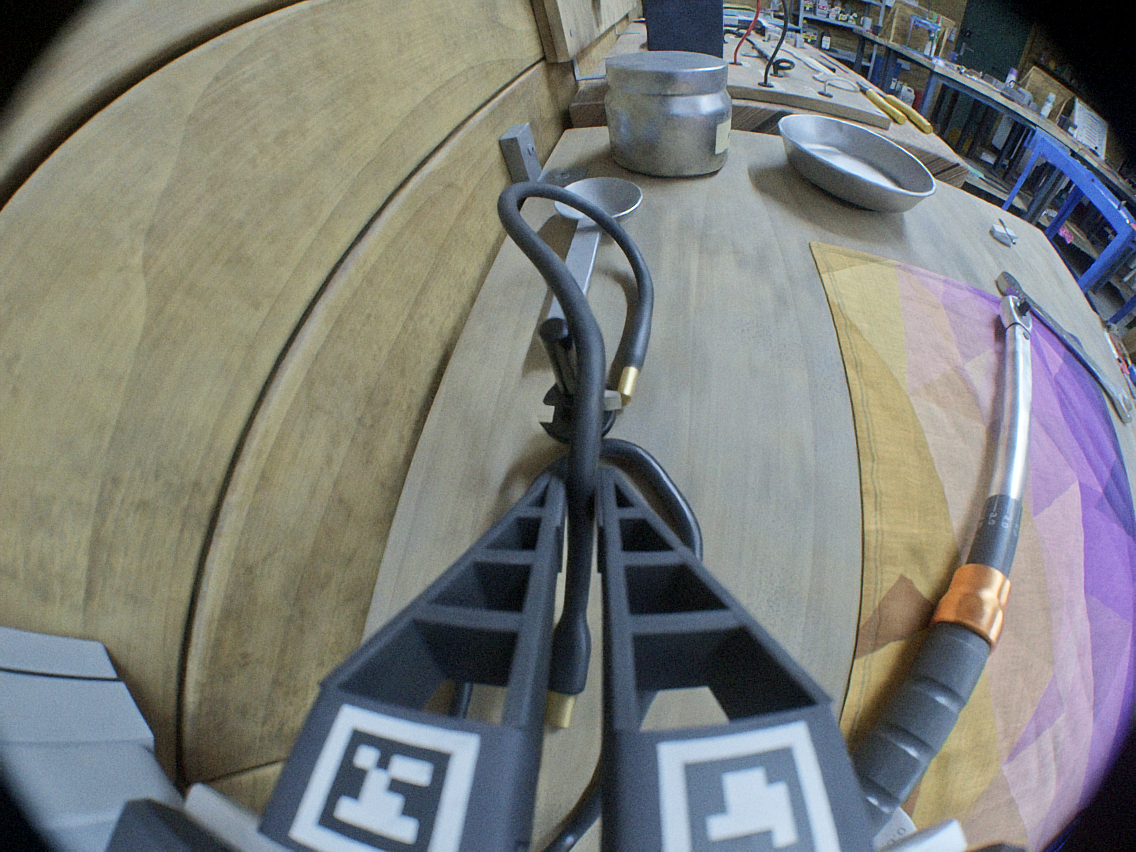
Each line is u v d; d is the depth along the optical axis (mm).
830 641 92
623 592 54
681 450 131
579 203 153
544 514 76
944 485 97
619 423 141
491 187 195
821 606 98
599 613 115
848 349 129
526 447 145
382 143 108
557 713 95
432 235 155
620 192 186
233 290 73
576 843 81
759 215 173
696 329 150
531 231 104
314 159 83
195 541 70
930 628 77
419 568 134
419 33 96
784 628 99
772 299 148
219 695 70
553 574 69
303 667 107
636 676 53
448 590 57
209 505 75
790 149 161
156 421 58
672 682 54
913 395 114
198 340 66
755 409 130
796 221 167
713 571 112
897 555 95
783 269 154
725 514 119
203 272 63
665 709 97
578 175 217
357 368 129
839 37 1498
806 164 156
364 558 143
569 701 96
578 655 98
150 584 55
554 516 76
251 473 89
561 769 95
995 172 872
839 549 103
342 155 93
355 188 104
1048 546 66
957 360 112
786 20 137
